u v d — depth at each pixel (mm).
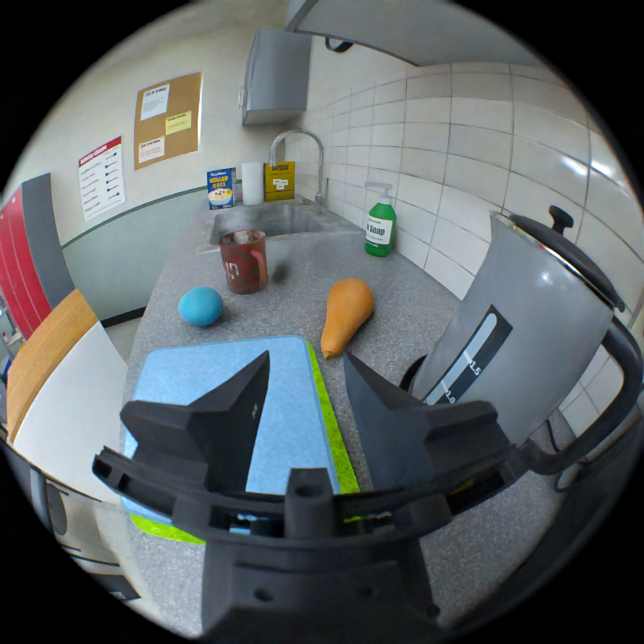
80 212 784
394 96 341
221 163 1226
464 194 323
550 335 74
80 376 425
